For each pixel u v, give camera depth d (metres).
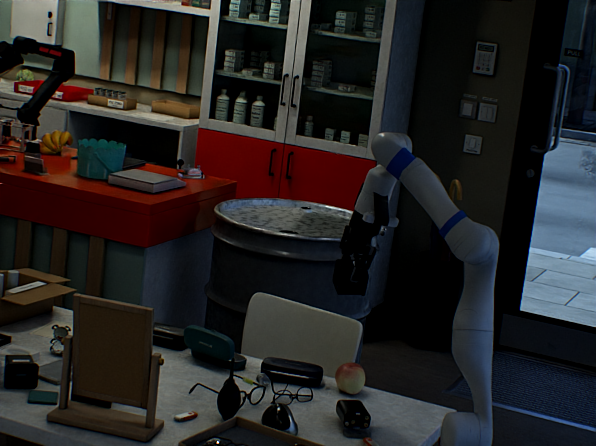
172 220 4.826
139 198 4.733
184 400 3.208
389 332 6.612
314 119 6.724
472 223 2.895
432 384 5.894
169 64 7.016
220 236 4.770
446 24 6.379
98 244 4.771
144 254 4.722
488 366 2.877
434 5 6.390
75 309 2.944
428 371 6.070
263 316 4.104
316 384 3.409
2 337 3.465
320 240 4.615
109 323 2.933
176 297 5.020
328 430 3.125
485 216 6.438
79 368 2.996
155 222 4.709
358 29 6.554
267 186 6.437
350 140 6.329
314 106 6.713
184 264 5.029
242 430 3.040
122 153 5.018
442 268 6.308
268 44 6.769
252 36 6.800
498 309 6.527
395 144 3.019
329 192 6.305
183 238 4.979
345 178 6.260
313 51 6.672
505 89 6.305
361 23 6.543
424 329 6.385
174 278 4.974
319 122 6.715
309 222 4.954
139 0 6.761
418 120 6.509
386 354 6.249
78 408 3.026
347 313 4.763
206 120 6.523
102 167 4.974
